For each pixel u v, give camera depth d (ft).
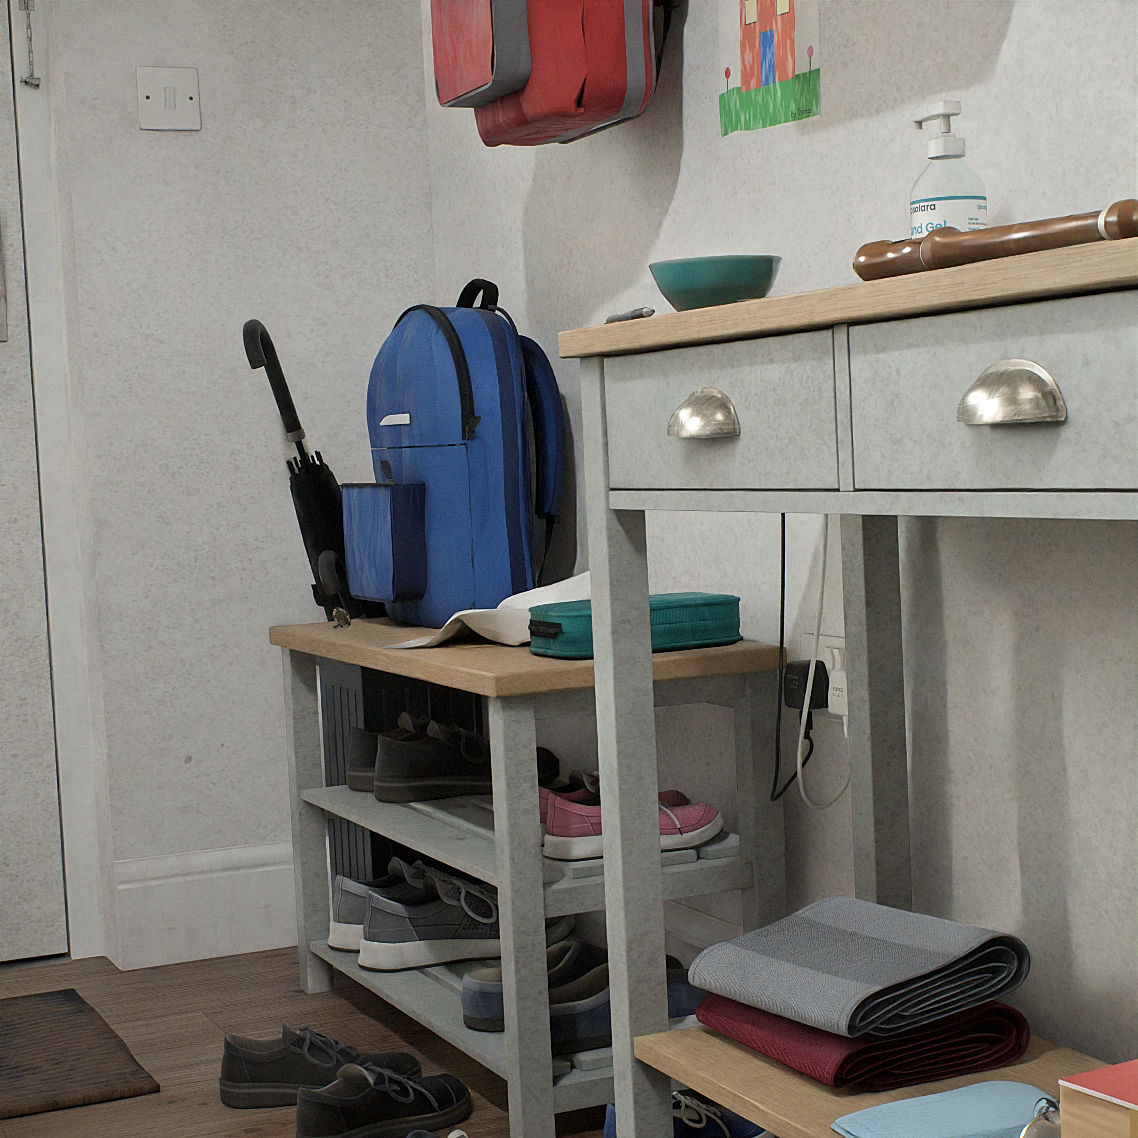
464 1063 7.994
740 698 7.297
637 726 6.211
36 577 9.843
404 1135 7.150
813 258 7.043
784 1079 5.764
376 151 10.088
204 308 9.780
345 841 9.761
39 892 9.903
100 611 9.638
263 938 9.954
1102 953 5.901
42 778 9.889
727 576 7.744
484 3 7.467
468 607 8.496
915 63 6.426
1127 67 5.547
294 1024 8.656
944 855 6.582
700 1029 6.289
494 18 7.428
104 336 9.598
